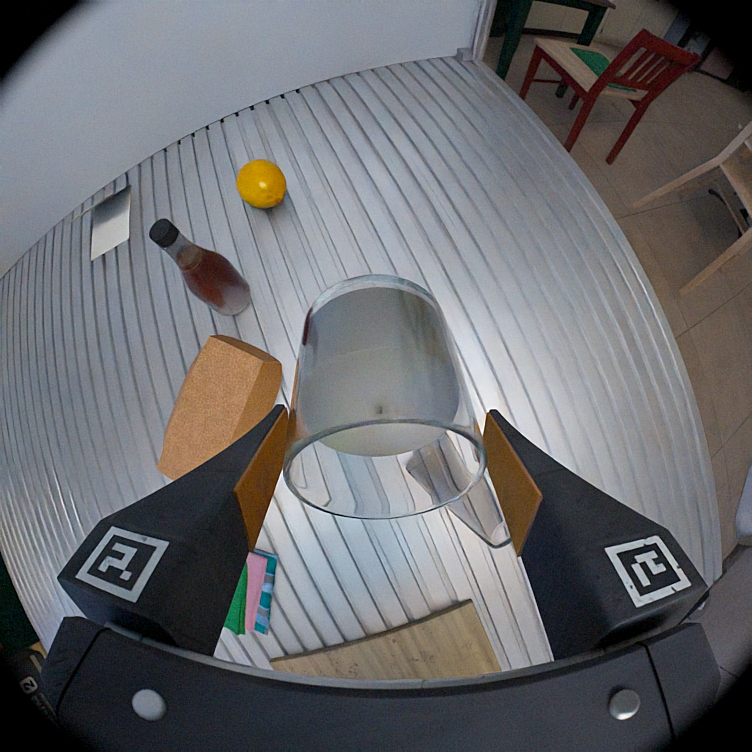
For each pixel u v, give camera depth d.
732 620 0.639
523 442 0.114
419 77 0.570
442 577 0.447
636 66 0.659
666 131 1.389
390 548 0.444
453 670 0.396
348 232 0.525
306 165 0.534
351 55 0.525
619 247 0.510
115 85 0.353
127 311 0.504
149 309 0.503
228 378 0.442
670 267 1.239
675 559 0.054
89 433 0.479
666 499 0.438
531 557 0.088
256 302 0.511
